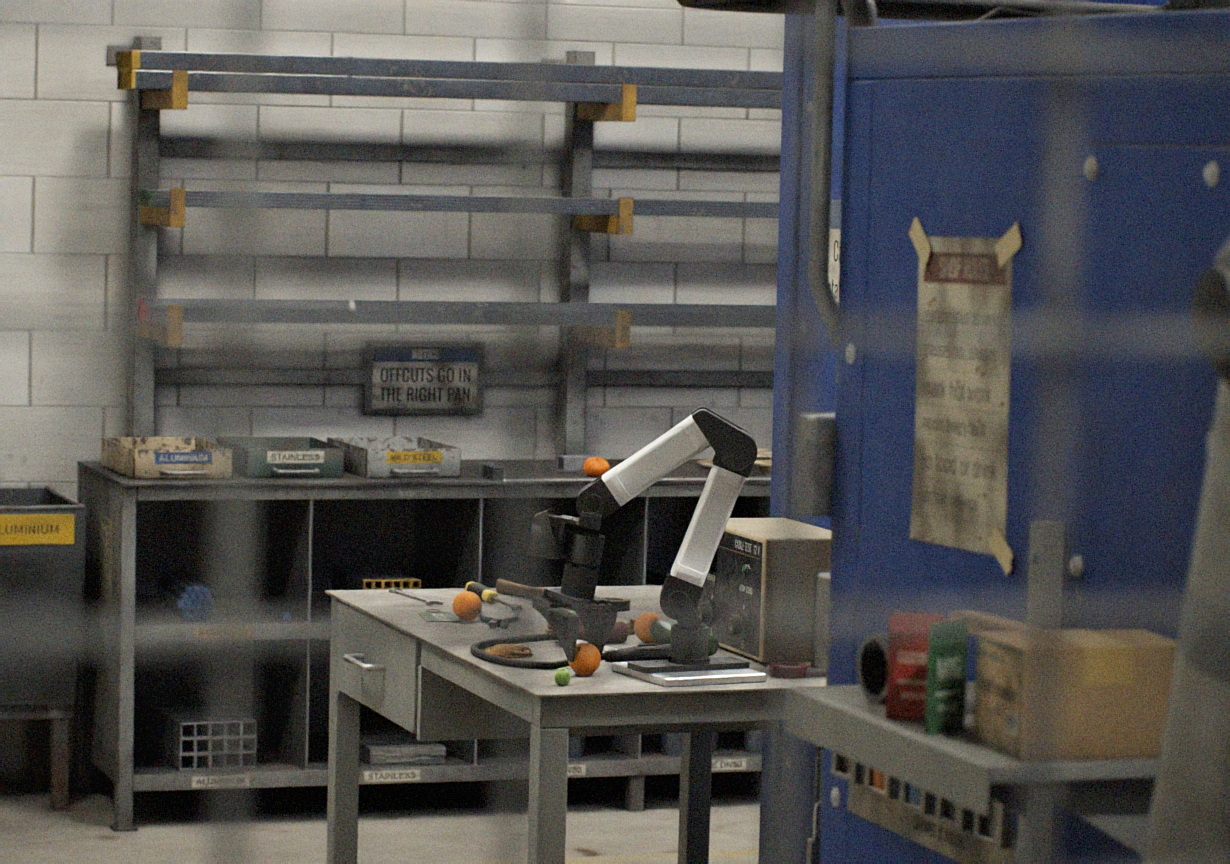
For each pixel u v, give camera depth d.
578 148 9.829
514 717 0.606
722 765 9.478
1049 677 0.640
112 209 9.506
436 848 8.855
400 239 9.777
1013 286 3.310
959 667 2.963
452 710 6.328
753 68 10.076
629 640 6.297
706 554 5.846
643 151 9.989
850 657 3.671
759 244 10.127
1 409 9.452
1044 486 0.637
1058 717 2.827
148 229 9.451
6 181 9.406
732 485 5.830
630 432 10.044
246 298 0.585
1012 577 3.312
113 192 9.503
